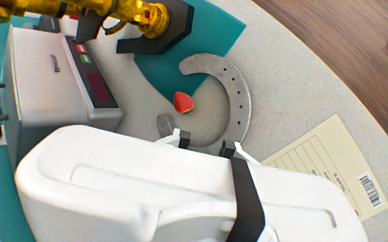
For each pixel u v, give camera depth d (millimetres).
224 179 114
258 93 217
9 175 419
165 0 263
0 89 357
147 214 76
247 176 110
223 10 231
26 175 68
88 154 103
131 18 232
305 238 83
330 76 173
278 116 207
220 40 237
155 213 80
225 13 229
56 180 76
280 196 110
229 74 222
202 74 254
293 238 82
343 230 91
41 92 248
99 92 325
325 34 894
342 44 852
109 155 108
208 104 254
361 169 161
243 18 218
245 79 224
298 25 967
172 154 124
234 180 100
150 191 96
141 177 99
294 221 97
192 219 74
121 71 351
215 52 242
